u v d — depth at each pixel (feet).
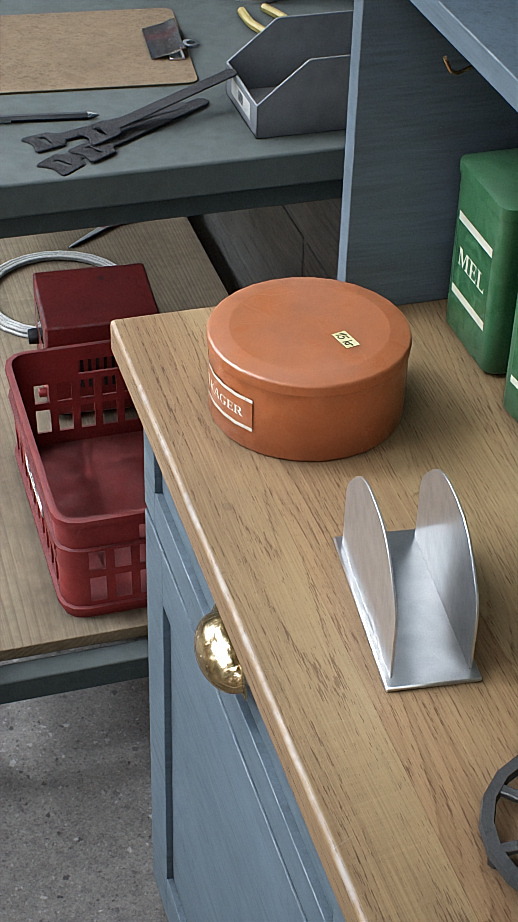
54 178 5.531
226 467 4.455
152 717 5.949
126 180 5.602
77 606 7.142
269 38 6.010
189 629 5.001
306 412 4.381
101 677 7.091
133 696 7.722
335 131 5.866
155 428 4.603
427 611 3.989
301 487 4.392
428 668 3.831
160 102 5.846
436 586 4.053
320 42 6.078
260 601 4.024
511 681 3.822
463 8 4.081
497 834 3.397
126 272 8.456
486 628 3.965
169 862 6.172
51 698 7.699
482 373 4.851
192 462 4.469
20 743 7.467
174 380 4.784
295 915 4.203
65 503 7.792
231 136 5.814
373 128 4.745
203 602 4.809
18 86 6.085
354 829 3.458
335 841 3.431
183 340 4.957
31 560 7.480
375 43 4.587
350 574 4.093
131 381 4.838
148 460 5.230
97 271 8.458
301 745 3.645
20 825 7.086
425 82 4.705
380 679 3.817
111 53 6.346
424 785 3.560
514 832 3.461
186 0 6.823
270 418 4.417
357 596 4.027
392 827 3.464
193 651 4.993
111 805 7.187
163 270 9.579
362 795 3.533
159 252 9.745
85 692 7.736
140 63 6.277
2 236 5.710
